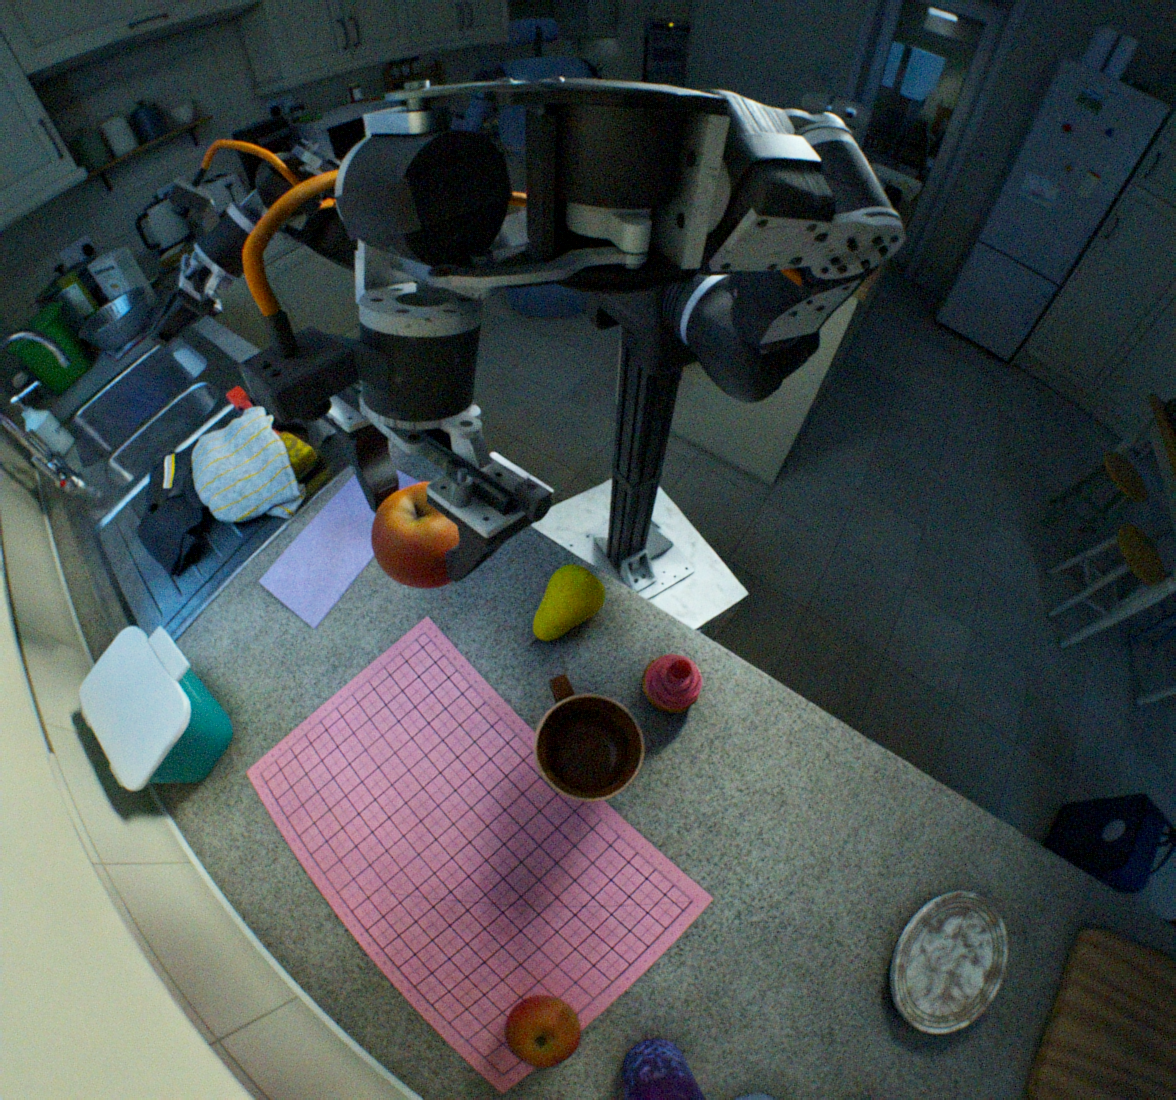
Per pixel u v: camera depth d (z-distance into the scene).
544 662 0.526
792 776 0.455
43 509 0.644
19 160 0.658
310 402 0.155
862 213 0.179
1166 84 0.888
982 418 2.099
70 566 0.580
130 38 0.698
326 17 1.120
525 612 0.558
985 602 1.529
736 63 2.416
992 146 1.852
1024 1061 0.241
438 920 0.377
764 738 0.478
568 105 0.134
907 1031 0.292
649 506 0.876
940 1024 0.278
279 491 0.617
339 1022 0.310
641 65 2.355
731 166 0.160
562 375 2.141
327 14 1.113
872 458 1.902
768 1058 0.297
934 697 1.350
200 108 1.168
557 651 0.533
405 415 0.200
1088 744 1.194
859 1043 0.293
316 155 1.524
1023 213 1.702
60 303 0.791
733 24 2.176
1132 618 1.453
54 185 0.791
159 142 1.129
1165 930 0.276
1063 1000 0.262
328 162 0.329
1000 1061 0.249
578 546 1.101
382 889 0.390
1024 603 1.521
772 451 1.677
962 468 1.894
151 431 0.773
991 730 1.271
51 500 0.662
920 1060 0.270
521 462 1.860
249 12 0.962
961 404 2.148
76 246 1.093
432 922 0.376
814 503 1.766
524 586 0.575
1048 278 1.843
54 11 0.481
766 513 1.738
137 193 1.188
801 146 0.163
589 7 1.943
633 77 2.457
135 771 0.335
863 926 0.363
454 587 0.574
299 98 1.471
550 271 0.162
